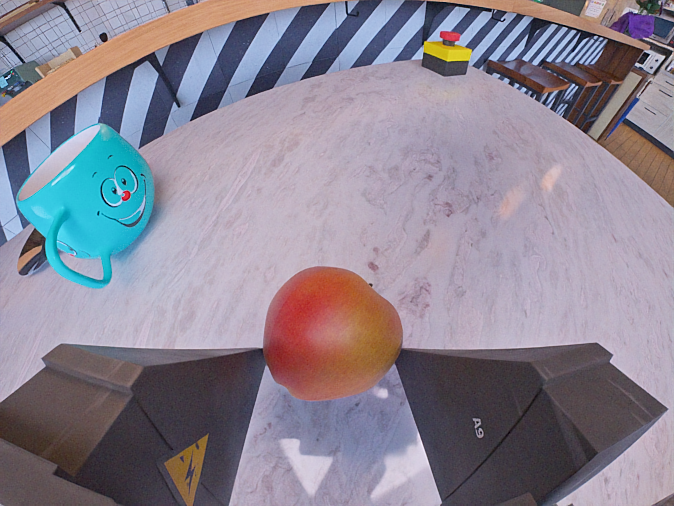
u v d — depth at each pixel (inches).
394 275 6.62
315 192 8.46
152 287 6.85
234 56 22.10
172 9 61.43
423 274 6.57
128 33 8.15
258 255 7.24
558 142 10.00
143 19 58.34
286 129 10.94
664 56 51.82
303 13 21.26
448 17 27.65
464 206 7.75
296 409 4.95
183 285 6.84
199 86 22.79
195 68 20.87
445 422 2.40
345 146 9.81
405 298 6.25
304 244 7.34
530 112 11.76
